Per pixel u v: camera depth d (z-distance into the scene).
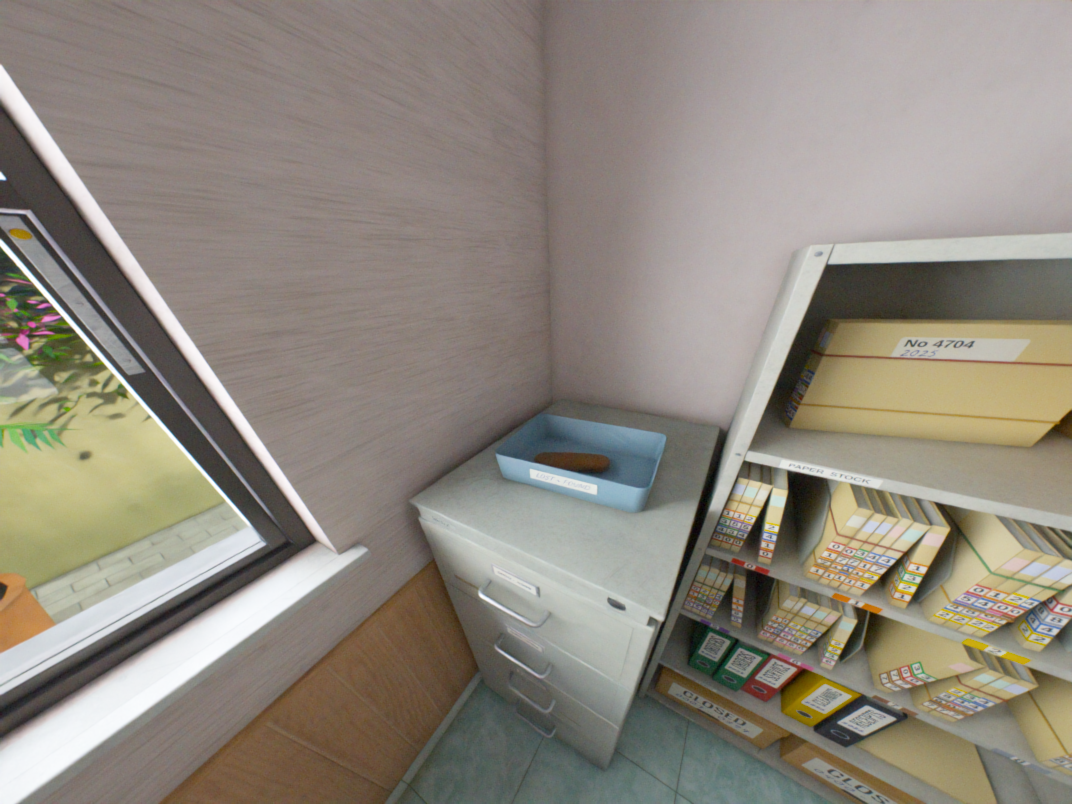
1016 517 0.387
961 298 0.544
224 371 0.383
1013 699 0.606
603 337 0.922
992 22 0.423
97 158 0.276
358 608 0.656
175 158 0.310
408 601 0.767
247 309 0.385
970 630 0.487
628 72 0.617
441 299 0.618
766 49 0.523
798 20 0.494
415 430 0.653
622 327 0.880
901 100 0.486
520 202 0.727
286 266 0.405
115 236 0.301
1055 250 0.280
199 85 0.311
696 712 1.087
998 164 0.473
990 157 0.474
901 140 0.504
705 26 0.542
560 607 0.546
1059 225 0.474
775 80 0.535
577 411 0.995
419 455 0.681
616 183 0.717
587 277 0.857
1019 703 0.595
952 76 0.456
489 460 0.756
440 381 0.673
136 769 0.418
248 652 0.496
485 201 0.642
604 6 0.588
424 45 0.469
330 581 0.541
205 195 0.333
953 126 0.476
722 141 0.602
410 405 0.625
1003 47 0.428
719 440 0.909
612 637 0.508
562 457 0.693
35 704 0.377
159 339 0.380
